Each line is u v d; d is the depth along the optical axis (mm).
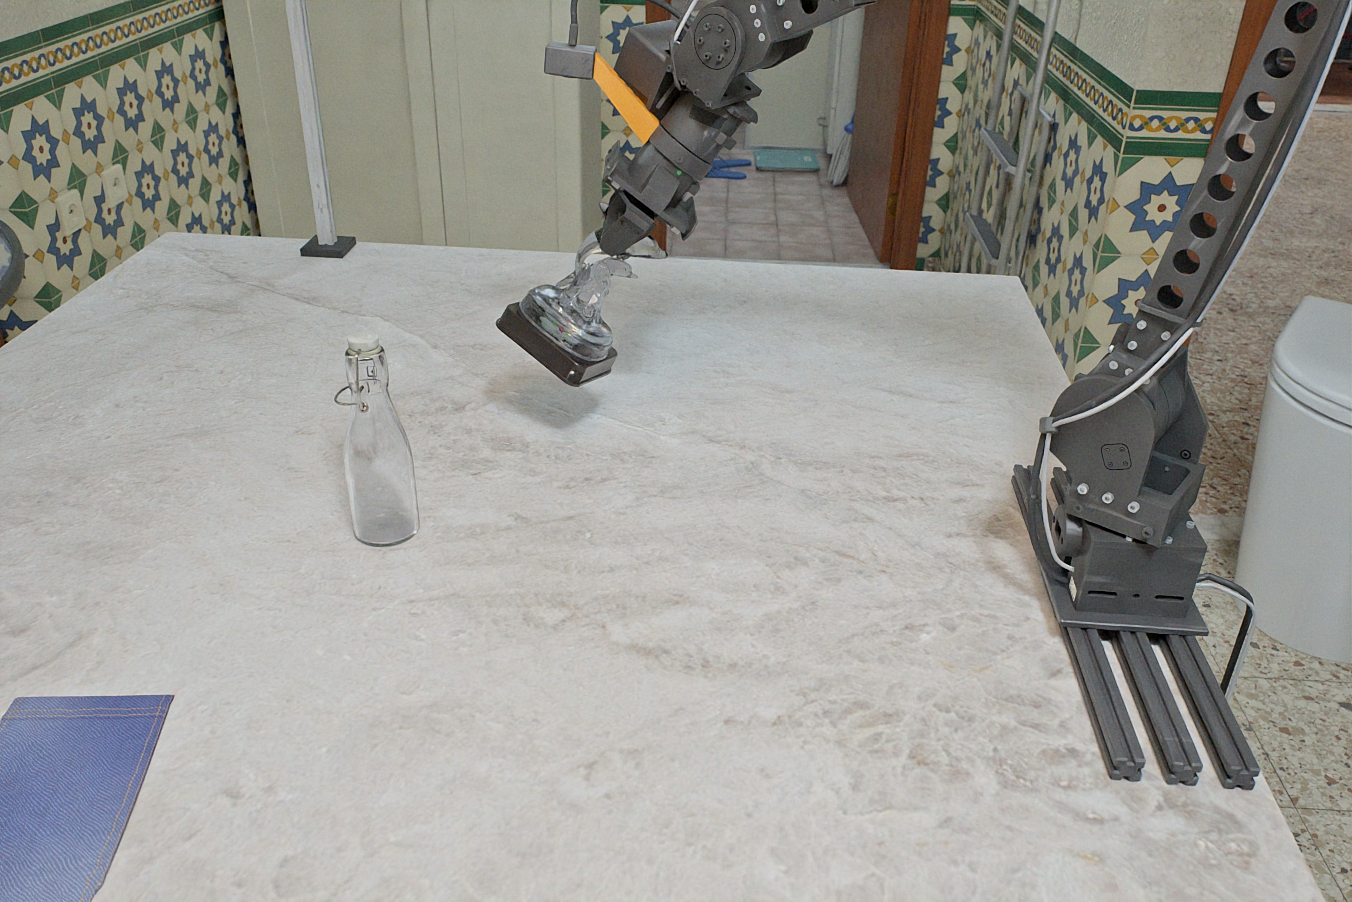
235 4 3127
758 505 1039
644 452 1118
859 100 4520
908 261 3959
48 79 2393
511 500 1036
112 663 831
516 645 859
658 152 982
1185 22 2051
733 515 1023
